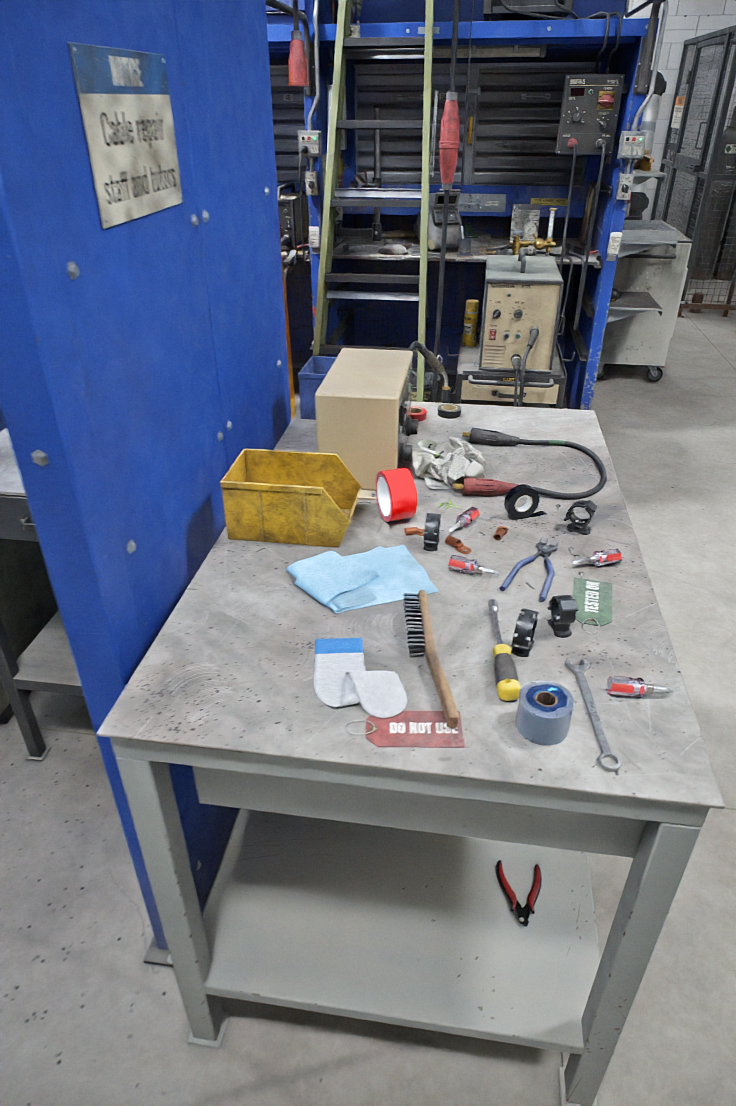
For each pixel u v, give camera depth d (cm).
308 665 106.6
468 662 107.1
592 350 369.3
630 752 92.2
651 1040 142.9
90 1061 140.1
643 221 409.4
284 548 134.5
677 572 284.0
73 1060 140.3
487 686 102.7
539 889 145.7
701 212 572.8
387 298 330.1
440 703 99.8
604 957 113.0
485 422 186.6
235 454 163.4
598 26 298.9
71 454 93.3
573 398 415.8
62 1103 134.3
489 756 91.8
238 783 104.6
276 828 159.3
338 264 411.6
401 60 361.0
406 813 102.6
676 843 91.3
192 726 96.3
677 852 92.2
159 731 95.6
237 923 140.9
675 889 96.2
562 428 183.0
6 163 76.3
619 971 108.3
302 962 134.5
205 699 100.7
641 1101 134.2
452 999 128.9
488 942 137.6
